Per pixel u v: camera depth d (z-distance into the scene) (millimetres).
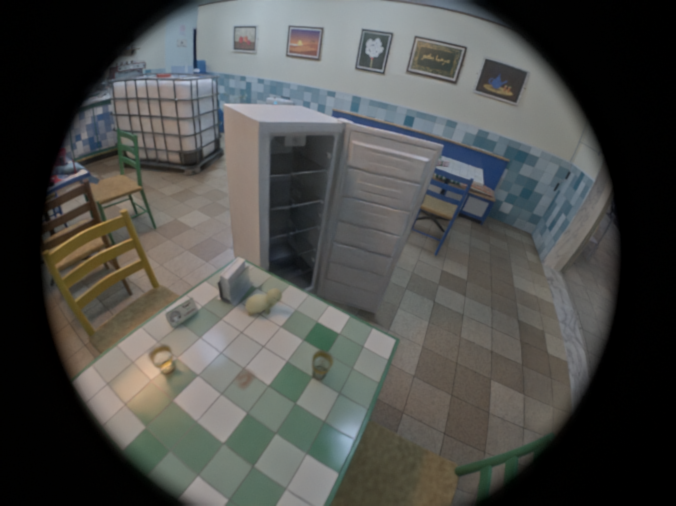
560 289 2497
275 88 4317
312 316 840
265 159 1050
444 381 1500
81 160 2963
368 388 675
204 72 4628
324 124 1122
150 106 2712
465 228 3252
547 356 1744
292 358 712
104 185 1885
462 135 3376
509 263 2740
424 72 3189
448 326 1867
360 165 1238
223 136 4893
